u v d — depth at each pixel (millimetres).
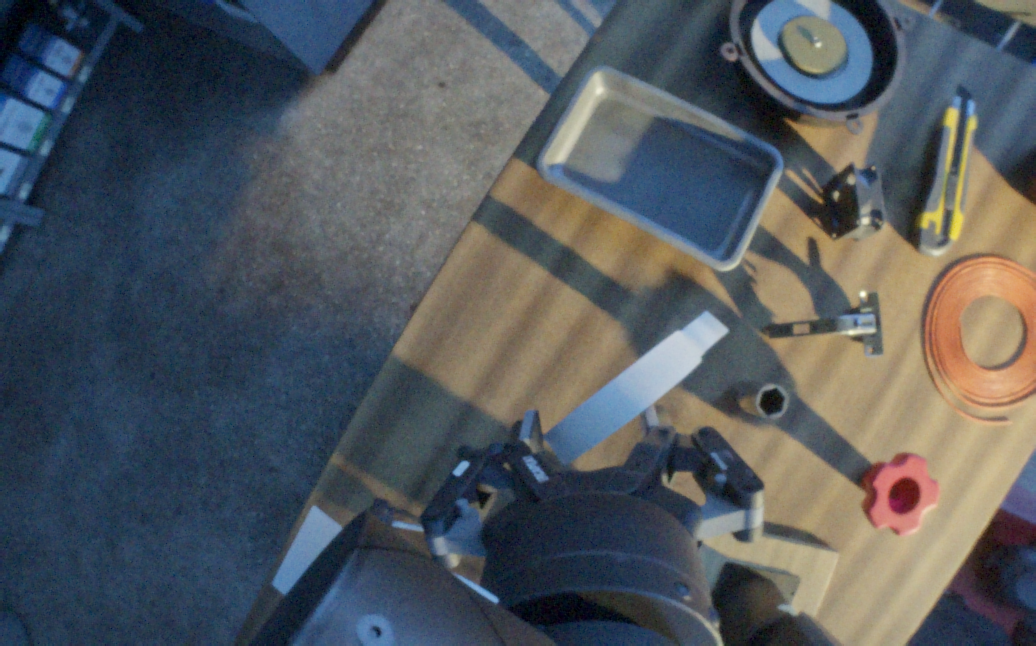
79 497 1593
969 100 396
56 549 1610
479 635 80
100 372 1586
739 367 444
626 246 464
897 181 422
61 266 1646
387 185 1414
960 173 395
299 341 1441
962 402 404
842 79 409
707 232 448
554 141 448
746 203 442
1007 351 397
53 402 1630
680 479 448
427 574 85
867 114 390
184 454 1504
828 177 434
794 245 438
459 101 1390
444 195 1385
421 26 1422
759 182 438
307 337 1437
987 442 397
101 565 1566
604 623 117
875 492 365
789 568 416
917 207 417
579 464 464
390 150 1418
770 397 392
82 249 1628
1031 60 727
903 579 406
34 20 1584
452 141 1388
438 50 1409
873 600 410
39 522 1629
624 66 470
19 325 1680
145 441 1536
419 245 1391
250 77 1520
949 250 411
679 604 116
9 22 1571
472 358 483
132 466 1545
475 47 1390
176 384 1517
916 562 404
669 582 123
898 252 420
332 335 1424
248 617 516
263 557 1442
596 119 468
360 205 1425
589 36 1337
